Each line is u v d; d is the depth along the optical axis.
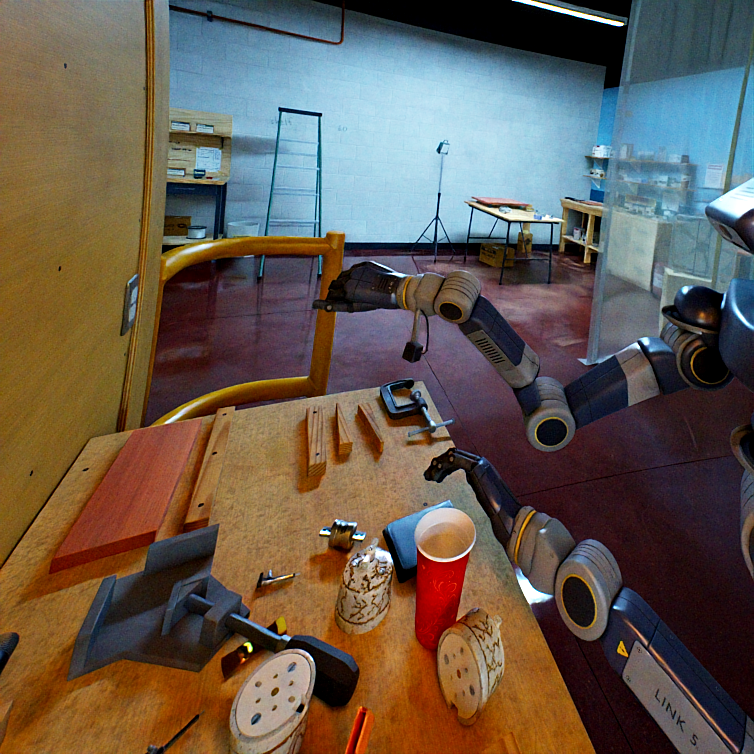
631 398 0.880
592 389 0.891
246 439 1.004
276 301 4.324
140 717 0.591
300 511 0.836
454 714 0.597
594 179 7.703
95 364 0.974
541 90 7.393
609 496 2.295
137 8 1.061
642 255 5.930
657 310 5.163
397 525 0.800
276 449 0.977
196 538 0.741
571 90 7.615
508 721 0.597
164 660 0.632
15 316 0.666
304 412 1.097
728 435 2.946
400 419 1.091
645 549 2.048
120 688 0.615
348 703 0.600
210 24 5.616
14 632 0.630
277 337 3.598
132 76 1.030
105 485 0.863
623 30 7.514
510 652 0.659
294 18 5.923
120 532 0.776
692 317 0.852
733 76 5.658
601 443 2.670
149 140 1.145
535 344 3.855
